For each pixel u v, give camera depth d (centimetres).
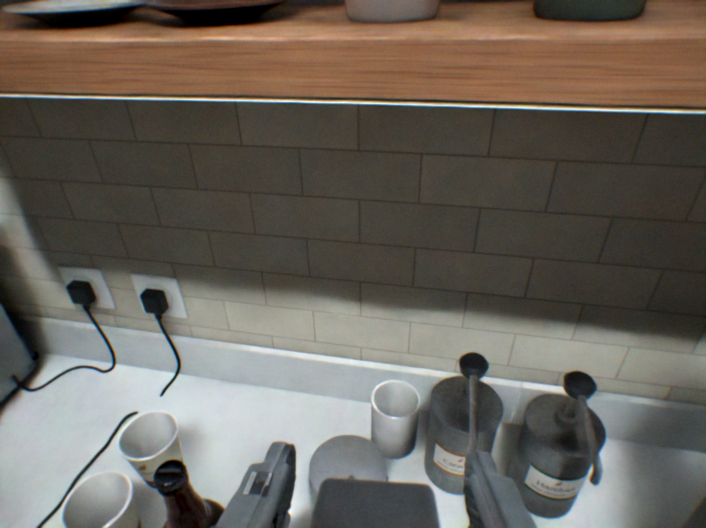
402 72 29.1
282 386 81.4
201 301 75.4
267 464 19.5
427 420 75.8
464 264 60.9
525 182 53.0
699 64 25.5
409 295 65.7
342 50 29.1
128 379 85.4
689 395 65.0
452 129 51.5
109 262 74.9
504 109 49.1
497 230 57.2
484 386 62.2
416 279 63.9
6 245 78.0
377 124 53.0
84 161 64.7
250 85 31.6
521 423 73.8
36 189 69.5
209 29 33.7
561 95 27.8
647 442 70.3
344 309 69.8
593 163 50.2
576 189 52.2
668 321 59.1
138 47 31.8
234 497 17.2
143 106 58.0
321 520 11.0
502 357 68.5
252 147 58.0
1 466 71.3
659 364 63.2
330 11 41.6
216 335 79.3
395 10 32.4
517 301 62.4
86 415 78.8
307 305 70.9
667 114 46.1
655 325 59.9
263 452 71.9
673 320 58.9
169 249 70.5
